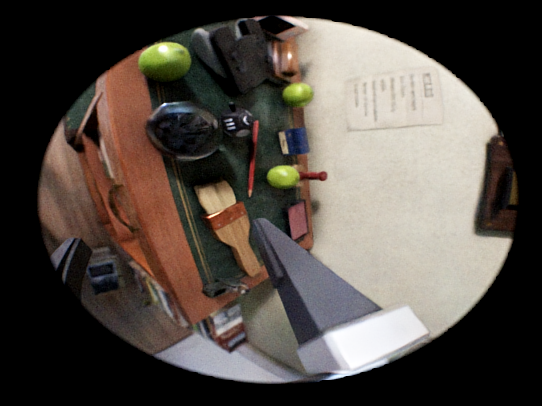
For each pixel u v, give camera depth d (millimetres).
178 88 232
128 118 199
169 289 270
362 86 363
